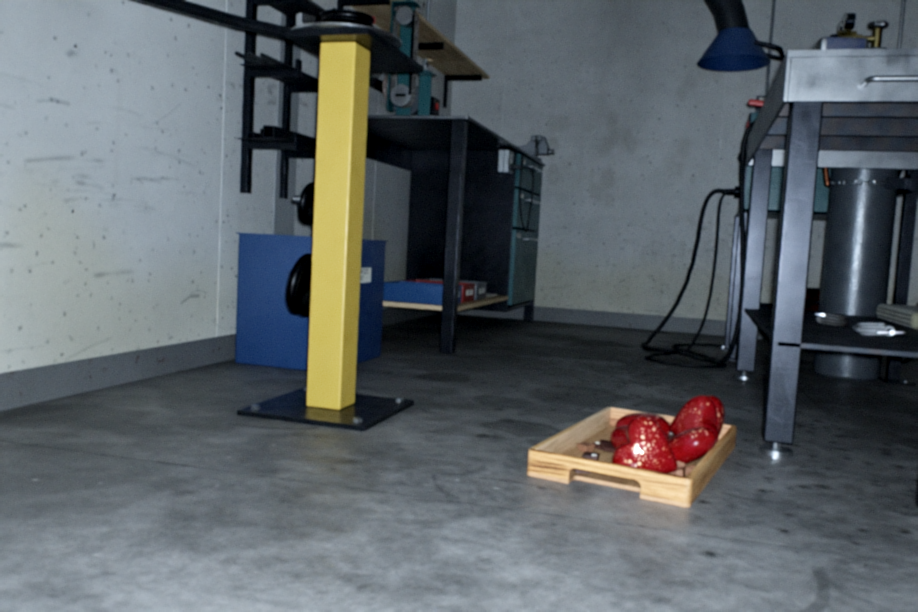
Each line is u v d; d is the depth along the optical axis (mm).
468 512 1229
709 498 1368
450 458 1532
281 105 2746
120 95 1997
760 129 2204
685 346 3649
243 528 1112
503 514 1229
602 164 4380
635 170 4330
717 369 2954
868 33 3962
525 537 1137
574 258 4456
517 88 4492
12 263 1718
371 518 1180
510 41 4488
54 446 1467
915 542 1204
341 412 1829
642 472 1341
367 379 2343
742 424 1996
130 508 1167
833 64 1590
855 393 2575
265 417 1777
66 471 1323
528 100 4478
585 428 1703
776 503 1360
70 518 1114
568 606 924
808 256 1643
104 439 1533
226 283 2515
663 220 4303
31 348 1785
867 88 1575
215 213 2429
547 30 4424
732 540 1170
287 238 2425
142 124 2083
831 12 4004
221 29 2388
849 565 1098
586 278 4443
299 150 2714
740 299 2972
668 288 4316
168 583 927
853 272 2816
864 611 954
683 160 4254
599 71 4355
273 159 2735
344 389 1867
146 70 2083
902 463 1687
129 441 1529
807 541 1183
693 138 4233
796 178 1640
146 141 2103
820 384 2725
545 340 3584
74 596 882
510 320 4461
